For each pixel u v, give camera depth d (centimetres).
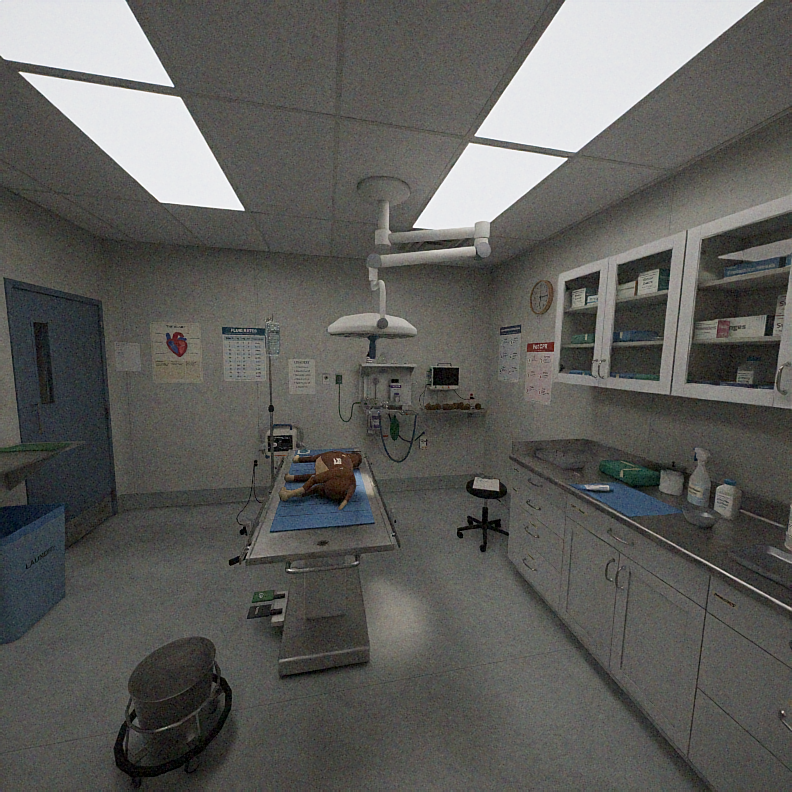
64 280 281.1
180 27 113.1
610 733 151.3
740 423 166.5
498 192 221.6
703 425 182.9
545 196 226.4
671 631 139.2
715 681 122.7
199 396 363.0
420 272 397.2
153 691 145.1
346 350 389.5
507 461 382.1
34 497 249.6
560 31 111.9
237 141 173.6
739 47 116.7
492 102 143.5
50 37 117.4
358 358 393.4
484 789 130.9
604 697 167.4
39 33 116.0
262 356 371.4
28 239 247.3
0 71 132.5
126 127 163.9
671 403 199.8
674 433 198.2
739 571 117.2
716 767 122.6
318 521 156.7
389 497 399.2
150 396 353.3
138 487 360.5
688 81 131.3
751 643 112.2
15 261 236.8
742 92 136.2
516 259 361.6
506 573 262.3
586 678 177.2
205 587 240.6
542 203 236.7
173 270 345.1
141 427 354.8
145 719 128.2
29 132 169.4
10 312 231.5
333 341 385.4
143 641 194.9
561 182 208.1
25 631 198.7
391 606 225.6
